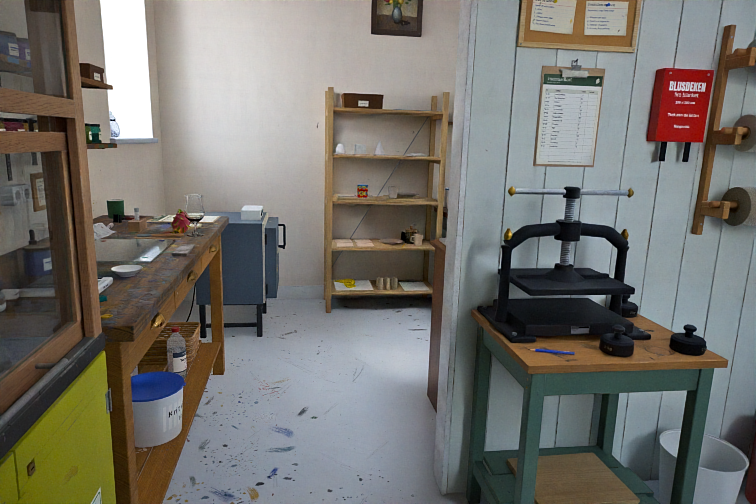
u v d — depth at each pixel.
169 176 4.234
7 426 0.819
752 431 2.260
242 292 3.603
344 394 2.898
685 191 1.986
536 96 1.830
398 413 2.714
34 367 0.951
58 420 0.981
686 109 1.866
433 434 2.531
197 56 4.084
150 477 1.836
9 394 0.870
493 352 1.807
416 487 2.142
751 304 2.129
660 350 1.616
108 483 1.241
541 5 1.760
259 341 3.609
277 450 2.365
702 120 1.883
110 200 2.813
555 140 1.866
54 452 0.966
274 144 4.299
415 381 3.080
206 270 3.538
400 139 4.438
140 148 3.620
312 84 4.246
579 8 1.781
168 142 4.181
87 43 2.723
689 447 1.631
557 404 2.096
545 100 1.831
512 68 1.798
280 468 2.238
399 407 2.775
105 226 2.389
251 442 2.420
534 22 1.766
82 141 1.100
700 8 1.850
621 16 1.806
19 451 0.846
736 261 2.079
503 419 2.075
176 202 4.282
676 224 2.008
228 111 4.197
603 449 2.088
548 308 1.824
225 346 3.507
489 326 1.778
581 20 1.790
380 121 4.383
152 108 3.926
